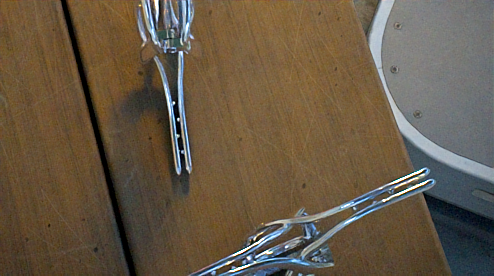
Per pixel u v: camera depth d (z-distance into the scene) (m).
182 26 0.431
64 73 0.481
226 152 0.469
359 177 0.466
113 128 0.472
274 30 0.491
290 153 0.469
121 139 0.470
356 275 0.450
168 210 0.459
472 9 1.152
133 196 0.461
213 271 0.391
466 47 1.135
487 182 1.085
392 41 1.136
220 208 0.460
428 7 1.152
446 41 1.138
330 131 0.473
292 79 0.482
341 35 0.491
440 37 1.139
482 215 1.185
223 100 0.478
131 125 0.473
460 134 1.099
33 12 0.492
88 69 0.482
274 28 0.491
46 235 0.454
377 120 0.476
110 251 0.452
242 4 0.496
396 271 0.451
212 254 0.452
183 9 0.430
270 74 0.483
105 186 0.463
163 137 0.471
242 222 0.457
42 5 0.493
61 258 0.450
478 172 1.085
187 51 0.439
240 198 0.461
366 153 0.470
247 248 0.395
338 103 0.478
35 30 0.489
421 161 1.114
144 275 0.448
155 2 0.487
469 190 1.126
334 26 0.492
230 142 0.471
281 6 0.496
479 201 1.143
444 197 1.175
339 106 0.478
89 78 0.481
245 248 0.396
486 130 1.101
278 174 0.466
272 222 0.410
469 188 1.120
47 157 0.466
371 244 0.455
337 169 0.467
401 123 1.103
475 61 1.130
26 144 0.468
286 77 0.483
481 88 1.118
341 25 0.493
